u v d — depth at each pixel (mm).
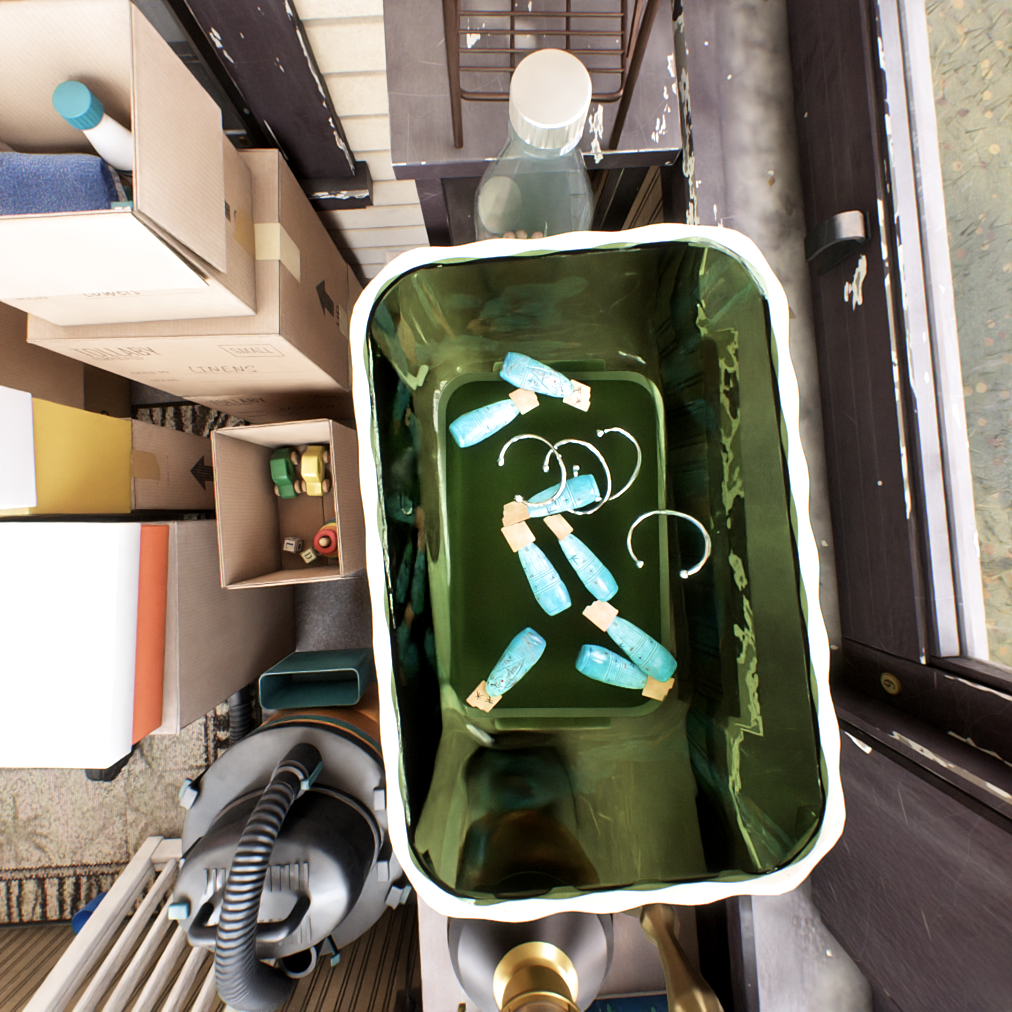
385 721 223
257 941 654
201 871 720
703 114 382
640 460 342
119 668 693
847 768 313
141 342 674
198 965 976
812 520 369
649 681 332
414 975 1055
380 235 1032
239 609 992
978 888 229
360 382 229
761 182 379
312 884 715
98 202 573
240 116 720
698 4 386
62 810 1251
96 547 687
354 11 570
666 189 512
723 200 379
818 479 370
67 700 678
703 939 572
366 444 231
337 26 591
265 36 571
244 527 905
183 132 498
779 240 378
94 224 440
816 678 227
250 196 660
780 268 377
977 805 230
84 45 481
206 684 872
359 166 814
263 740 852
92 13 452
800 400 373
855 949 315
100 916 1044
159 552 781
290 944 714
